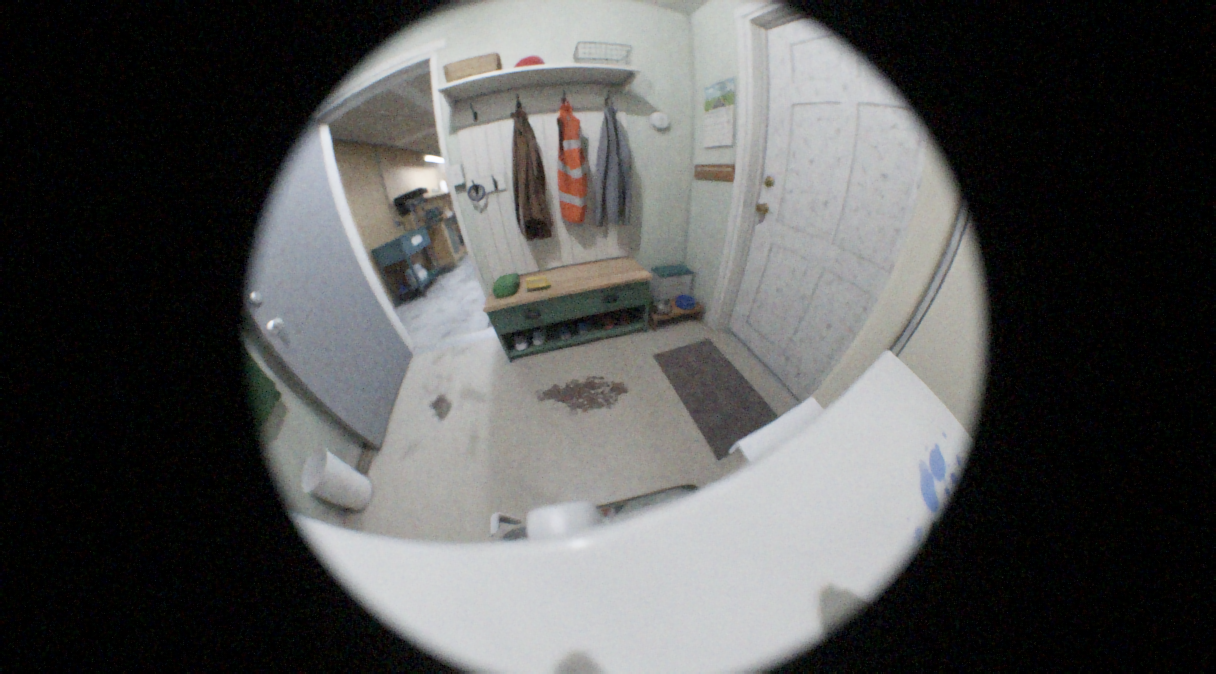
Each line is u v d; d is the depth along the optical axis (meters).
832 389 0.244
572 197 1.158
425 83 0.862
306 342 0.472
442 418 1.046
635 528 0.066
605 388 1.228
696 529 0.063
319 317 0.576
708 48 0.617
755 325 1.308
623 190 1.199
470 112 0.717
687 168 1.294
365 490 0.570
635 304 1.445
